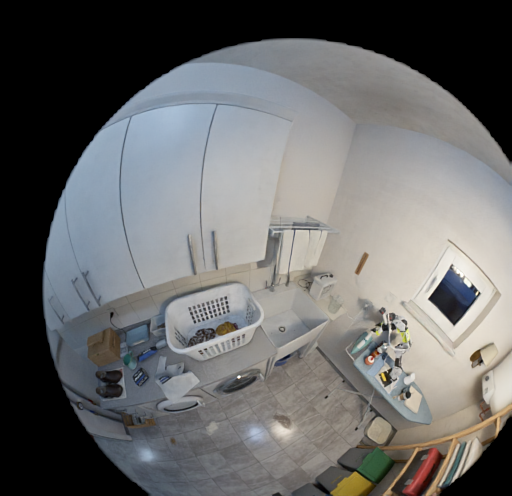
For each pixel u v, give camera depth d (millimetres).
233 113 193
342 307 1416
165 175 228
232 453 707
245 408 1169
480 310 423
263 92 252
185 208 348
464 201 331
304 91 302
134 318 629
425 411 587
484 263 327
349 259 1244
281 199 897
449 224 492
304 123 528
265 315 1453
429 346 757
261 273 1237
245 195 454
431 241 642
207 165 296
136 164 126
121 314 526
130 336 587
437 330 713
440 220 538
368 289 1163
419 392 753
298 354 1861
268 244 1087
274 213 945
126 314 562
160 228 324
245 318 1036
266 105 205
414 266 795
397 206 759
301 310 1551
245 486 388
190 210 364
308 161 777
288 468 678
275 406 1265
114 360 378
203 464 469
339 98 332
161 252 373
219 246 527
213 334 852
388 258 950
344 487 302
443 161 311
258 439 918
